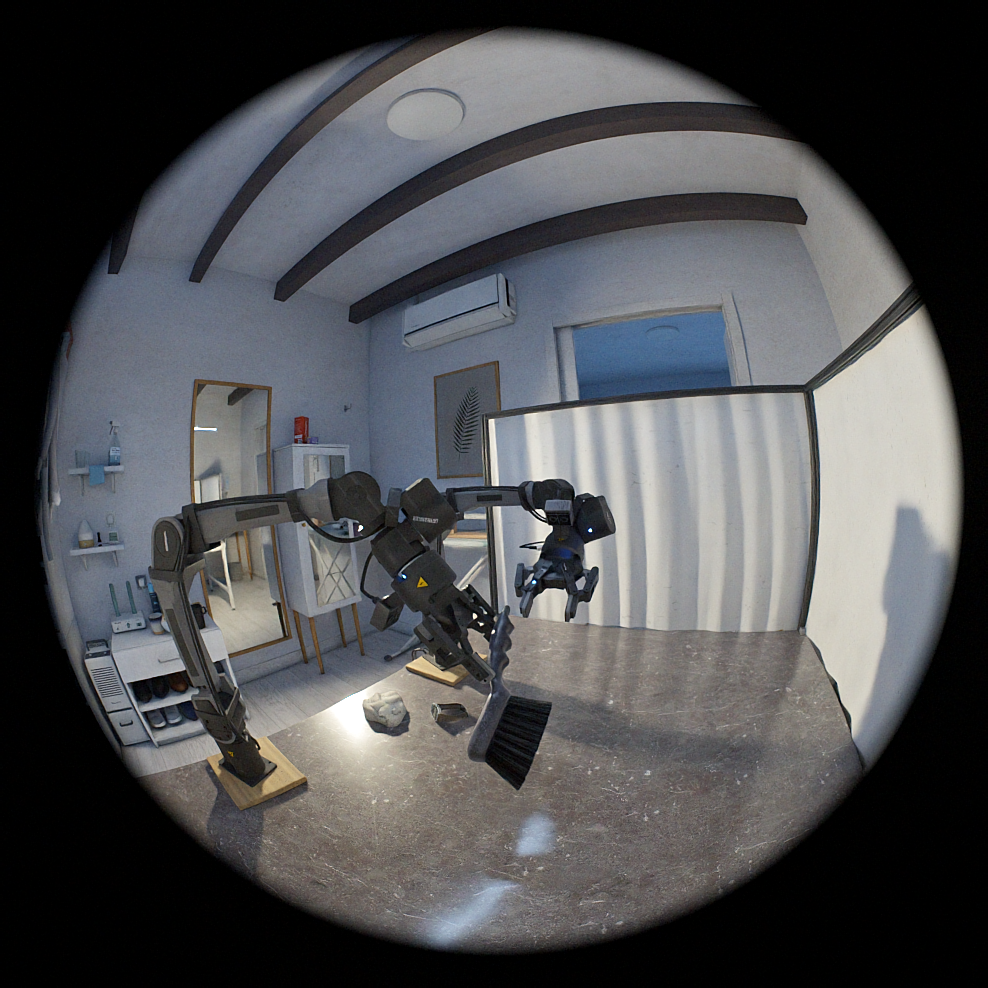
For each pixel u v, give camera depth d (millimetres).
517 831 316
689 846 215
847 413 470
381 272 2037
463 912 159
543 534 1127
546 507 562
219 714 309
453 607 406
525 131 879
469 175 1090
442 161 1085
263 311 1784
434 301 2062
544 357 1927
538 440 1116
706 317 2727
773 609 761
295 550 1832
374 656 2187
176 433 1355
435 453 2349
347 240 1439
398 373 2498
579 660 829
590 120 743
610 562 1023
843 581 492
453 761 479
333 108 524
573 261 1785
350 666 2016
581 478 1058
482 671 369
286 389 2020
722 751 392
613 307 1694
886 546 317
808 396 672
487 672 374
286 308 1940
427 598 396
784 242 1116
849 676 352
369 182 1149
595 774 422
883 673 223
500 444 1184
